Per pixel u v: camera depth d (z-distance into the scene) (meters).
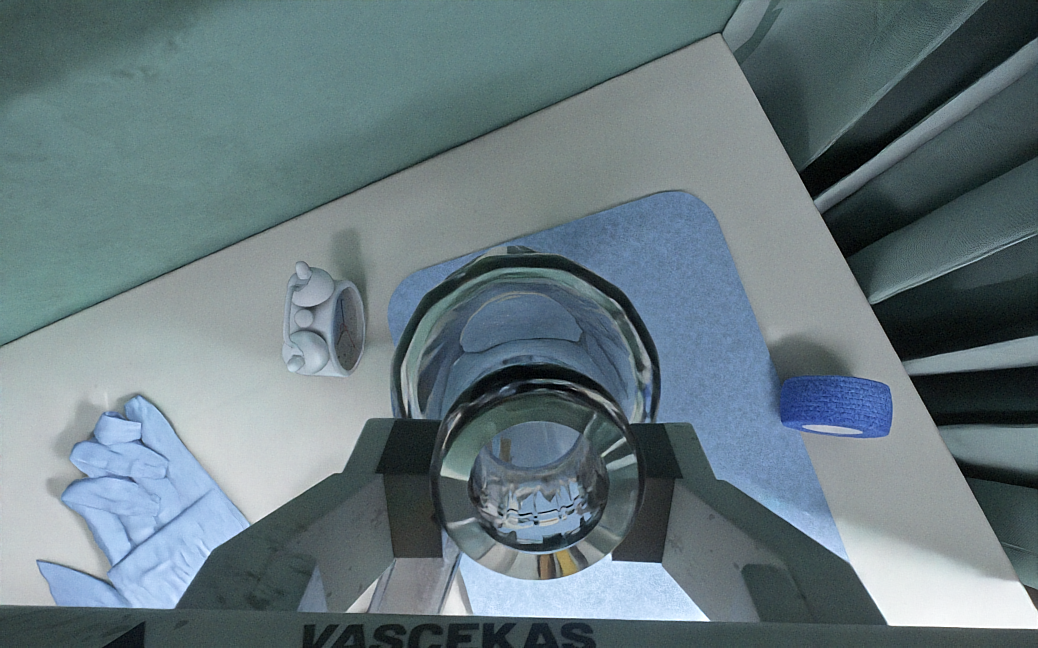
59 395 0.358
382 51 0.266
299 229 0.367
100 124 0.236
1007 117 0.298
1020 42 0.315
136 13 0.198
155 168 0.275
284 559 0.069
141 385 0.357
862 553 0.332
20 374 0.360
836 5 0.358
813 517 0.332
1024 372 0.388
